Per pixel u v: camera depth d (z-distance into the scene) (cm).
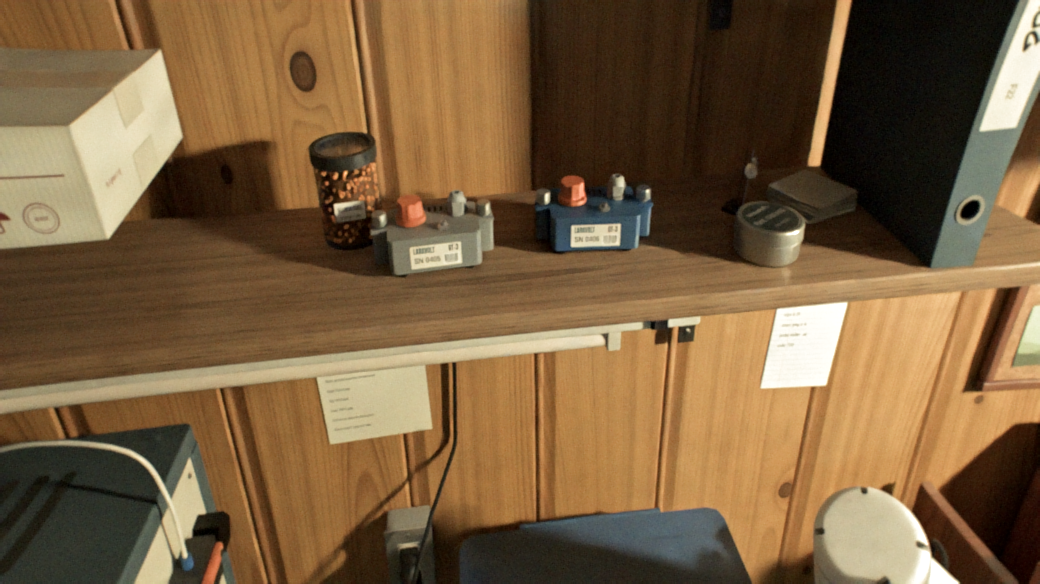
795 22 74.9
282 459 91.1
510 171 77.9
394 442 92.3
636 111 76.8
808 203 68.2
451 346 59.0
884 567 61.8
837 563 63.3
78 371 54.0
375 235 61.6
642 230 65.7
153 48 68.3
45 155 48.3
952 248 60.0
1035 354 97.4
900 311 93.5
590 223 62.8
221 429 87.9
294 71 70.5
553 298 58.4
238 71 69.8
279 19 68.3
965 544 95.8
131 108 57.6
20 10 65.9
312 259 65.2
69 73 57.6
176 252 66.9
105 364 54.0
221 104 71.0
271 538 97.1
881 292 60.5
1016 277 61.5
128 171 55.9
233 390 86.1
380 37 70.2
